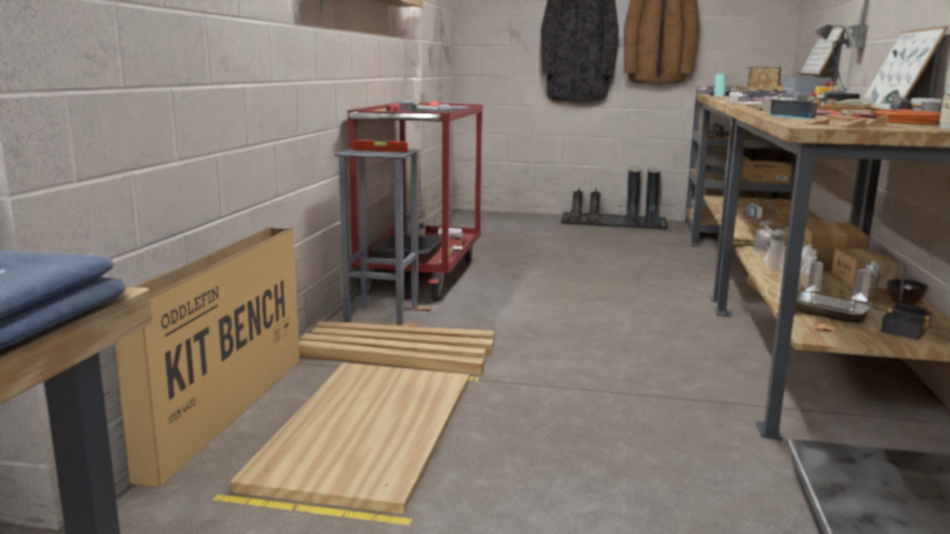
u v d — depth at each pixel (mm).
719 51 5043
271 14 2602
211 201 2293
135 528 1740
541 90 5326
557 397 2462
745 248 3247
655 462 2065
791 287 2092
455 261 3514
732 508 1855
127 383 1845
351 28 3362
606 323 3182
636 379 2614
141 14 1908
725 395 2497
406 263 3107
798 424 2301
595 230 4998
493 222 5204
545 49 5108
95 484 765
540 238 4741
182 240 2153
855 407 2424
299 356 2772
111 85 1813
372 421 2215
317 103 3041
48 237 1644
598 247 4527
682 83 5135
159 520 1771
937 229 2602
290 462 1981
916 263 2768
